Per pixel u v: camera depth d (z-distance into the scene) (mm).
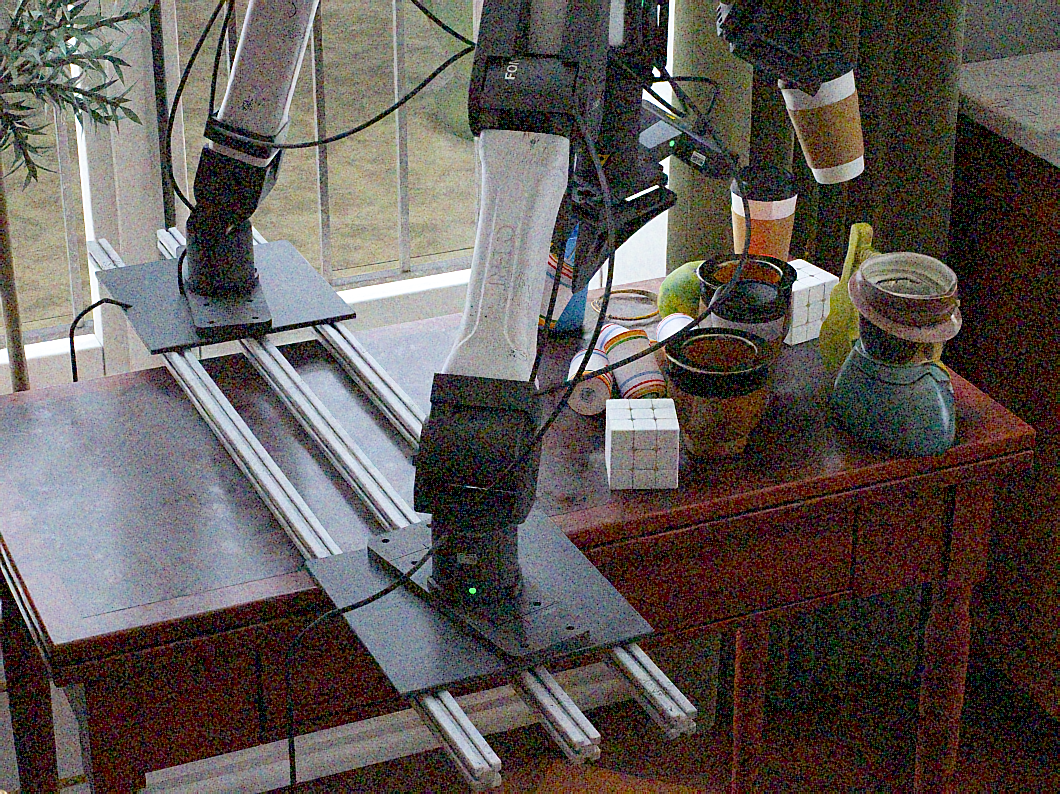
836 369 2052
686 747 2865
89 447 1950
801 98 1974
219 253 2128
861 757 2846
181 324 2111
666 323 2093
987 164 2665
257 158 2076
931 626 2084
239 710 1792
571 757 1539
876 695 2969
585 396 1998
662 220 2697
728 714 2930
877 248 2644
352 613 1662
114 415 2004
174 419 1997
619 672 1627
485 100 1679
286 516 1808
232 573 1764
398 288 2952
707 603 1944
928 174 2648
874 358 1939
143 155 2702
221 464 1923
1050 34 2831
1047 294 2612
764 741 2876
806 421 1996
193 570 1768
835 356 2049
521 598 1661
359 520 1838
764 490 1887
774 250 2238
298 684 1805
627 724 2909
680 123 2068
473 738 1532
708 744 2870
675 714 1558
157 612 1713
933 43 2580
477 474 1628
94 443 1957
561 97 1665
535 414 1644
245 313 2109
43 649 1708
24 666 2098
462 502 1649
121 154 2690
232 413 1962
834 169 1999
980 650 2872
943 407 1932
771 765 2831
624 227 2037
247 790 2769
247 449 1903
